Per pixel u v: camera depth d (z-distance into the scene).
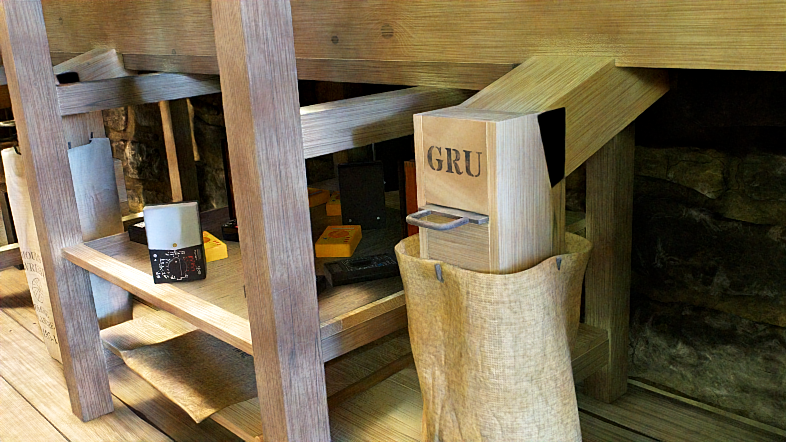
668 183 1.647
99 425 1.775
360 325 1.251
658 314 1.712
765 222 1.506
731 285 1.571
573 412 0.916
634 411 1.695
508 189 0.873
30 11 1.557
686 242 1.624
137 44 1.916
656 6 0.923
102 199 2.028
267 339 1.069
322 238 1.537
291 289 1.052
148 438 1.709
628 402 1.733
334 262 1.406
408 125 1.159
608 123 0.993
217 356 1.663
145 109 3.304
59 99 1.630
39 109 1.601
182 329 1.820
